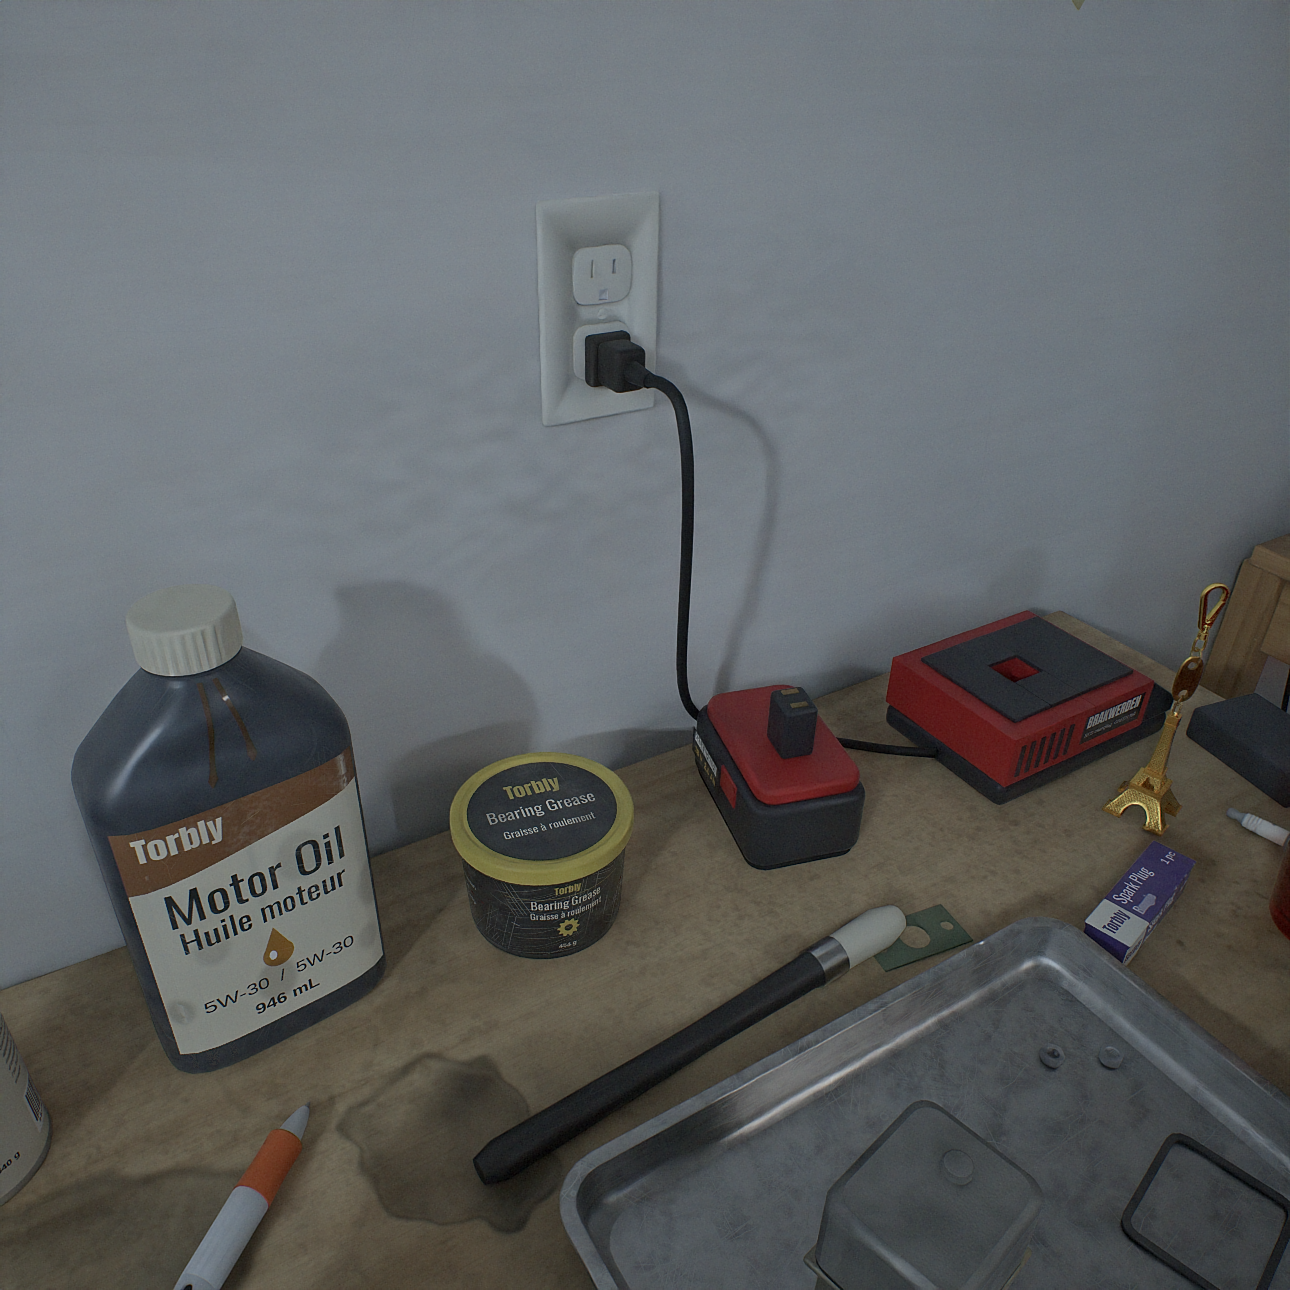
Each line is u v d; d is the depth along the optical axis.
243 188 0.440
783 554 0.713
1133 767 0.718
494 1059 0.511
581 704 0.679
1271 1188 0.456
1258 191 0.801
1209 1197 0.454
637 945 0.575
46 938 0.555
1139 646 1.037
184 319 0.452
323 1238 0.435
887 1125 0.482
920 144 0.613
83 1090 0.491
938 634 0.849
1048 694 0.681
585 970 0.559
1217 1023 0.537
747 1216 0.444
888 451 0.720
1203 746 0.736
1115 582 0.957
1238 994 0.553
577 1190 0.427
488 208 0.498
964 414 0.743
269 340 0.474
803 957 0.545
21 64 0.383
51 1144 0.468
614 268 0.542
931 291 0.672
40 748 0.506
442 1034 0.523
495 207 0.500
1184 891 0.617
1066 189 0.693
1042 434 0.800
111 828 0.414
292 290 0.469
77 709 0.506
